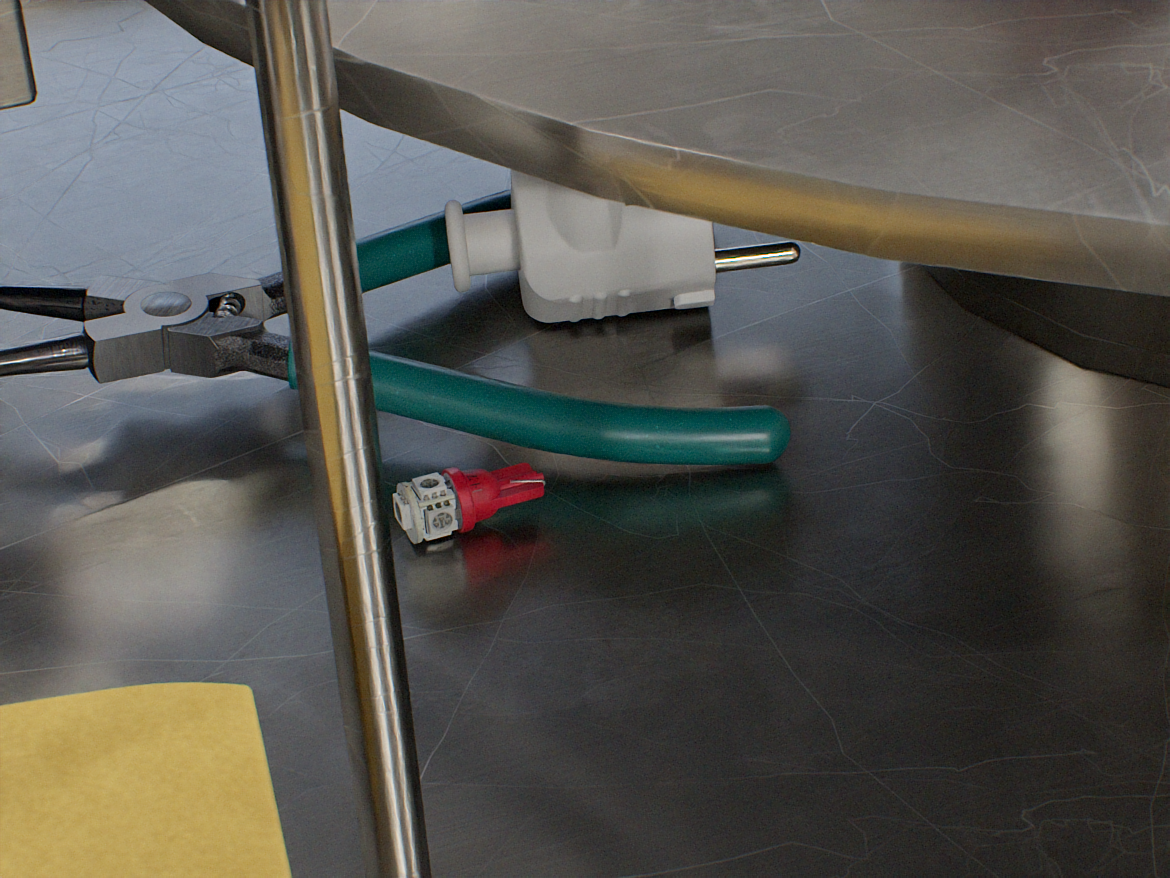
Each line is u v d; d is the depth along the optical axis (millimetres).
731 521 501
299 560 498
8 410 549
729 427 508
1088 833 423
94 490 522
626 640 472
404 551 499
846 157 341
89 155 644
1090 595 475
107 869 329
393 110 374
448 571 493
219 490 520
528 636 475
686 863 423
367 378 361
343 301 351
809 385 539
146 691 359
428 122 371
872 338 552
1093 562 483
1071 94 352
